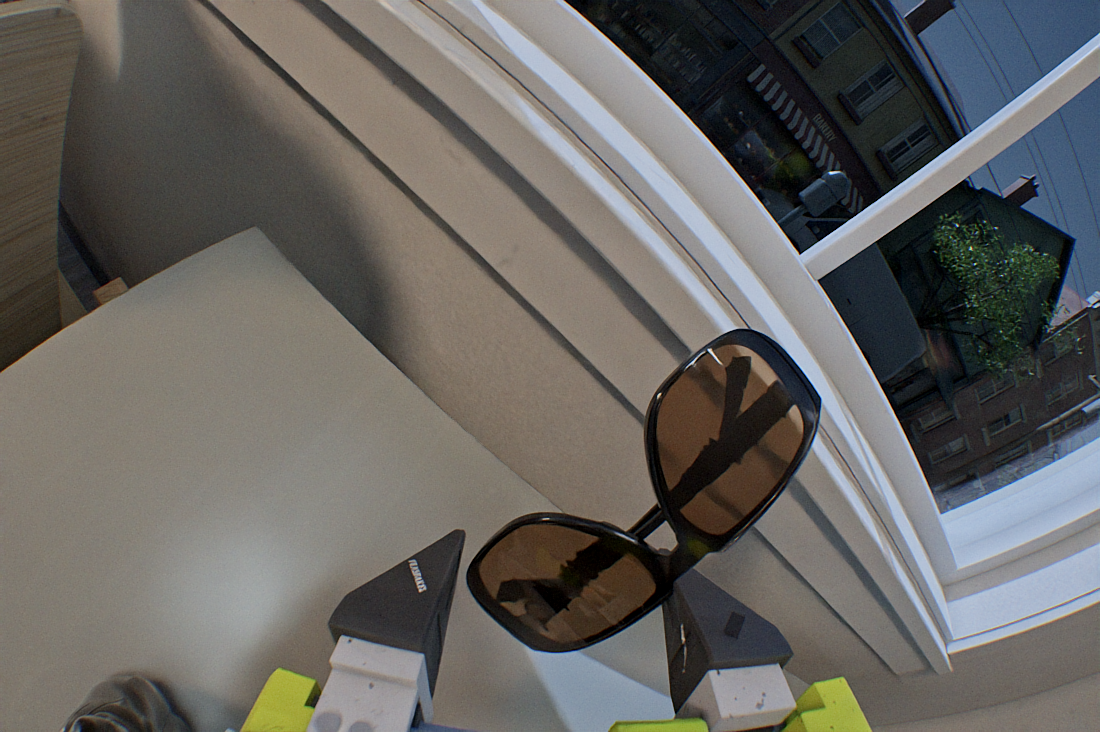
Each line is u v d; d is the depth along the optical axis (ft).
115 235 1.608
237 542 0.543
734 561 1.257
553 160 0.642
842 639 1.385
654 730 0.220
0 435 0.317
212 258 0.732
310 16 0.636
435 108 0.697
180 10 0.723
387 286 1.064
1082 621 0.832
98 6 0.760
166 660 0.373
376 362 0.912
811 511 0.953
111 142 1.173
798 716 0.236
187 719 0.344
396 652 0.273
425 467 0.864
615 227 0.675
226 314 0.709
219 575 0.496
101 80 0.979
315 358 0.811
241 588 0.510
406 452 0.852
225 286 0.731
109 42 0.852
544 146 0.633
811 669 1.654
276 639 0.503
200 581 0.471
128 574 0.396
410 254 0.976
